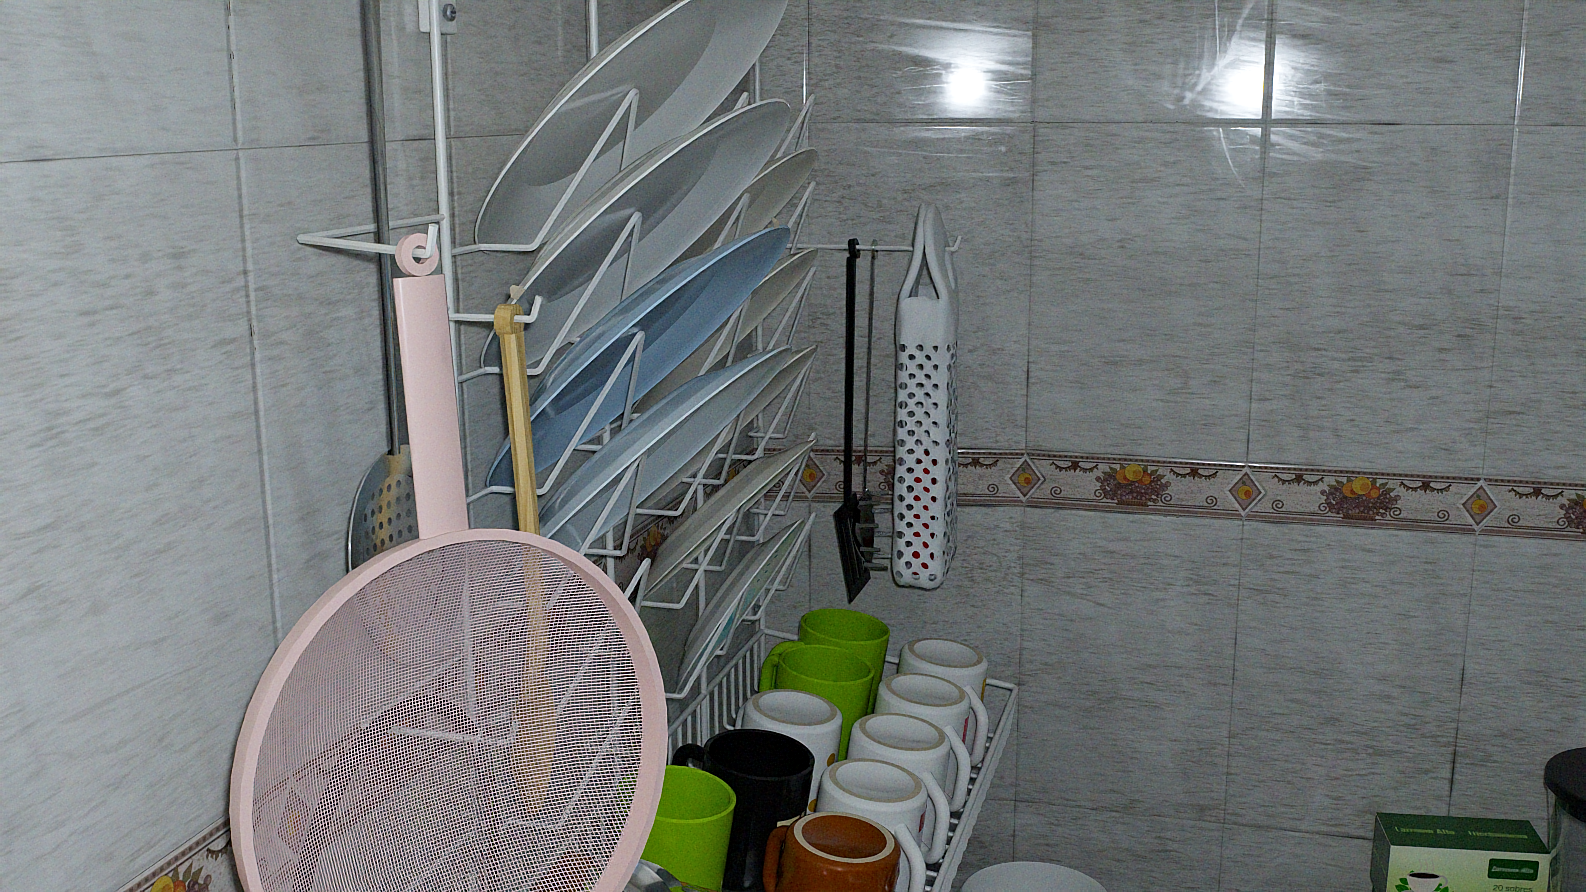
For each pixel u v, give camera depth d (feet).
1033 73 4.532
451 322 2.846
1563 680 4.485
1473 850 4.383
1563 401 4.325
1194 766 4.846
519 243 3.155
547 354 2.976
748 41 3.178
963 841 3.964
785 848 3.371
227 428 2.297
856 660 4.412
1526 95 4.185
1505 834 4.471
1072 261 4.618
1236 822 4.848
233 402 2.307
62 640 1.986
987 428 4.777
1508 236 4.274
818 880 3.293
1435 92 4.247
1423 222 4.327
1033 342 4.702
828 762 3.972
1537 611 4.464
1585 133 4.165
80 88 1.960
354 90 2.573
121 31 2.026
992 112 4.568
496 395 3.140
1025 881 5.021
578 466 3.557
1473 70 4.208
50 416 1.944
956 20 4.521
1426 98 4.256
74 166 1.959
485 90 3.018
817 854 3.304
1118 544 4.763
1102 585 4.804
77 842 2.031
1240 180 4.438
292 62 2.399
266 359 2.381
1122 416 4.676
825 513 4.888
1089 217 4.577
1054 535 4.812
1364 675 4.641
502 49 3.076
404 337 2.130
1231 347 4.545
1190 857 4.914
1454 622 4.536
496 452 3.154
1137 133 4.489
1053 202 4.597
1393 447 4.479
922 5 4.521
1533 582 4.450
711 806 3.591
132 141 2.060
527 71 3.189
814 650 4.441
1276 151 4.395
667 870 3.390
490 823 2.457
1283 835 4.815
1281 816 4.804
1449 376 4.395
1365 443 4.498
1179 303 4.559
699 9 2.898
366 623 2.258
